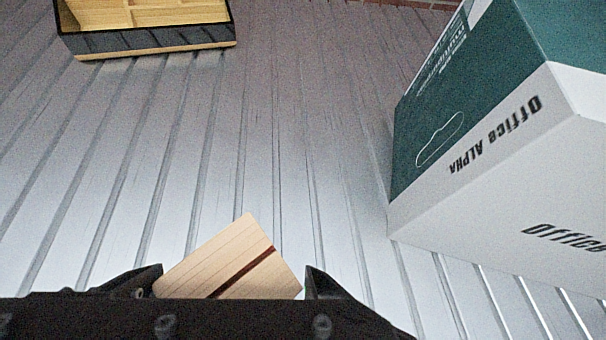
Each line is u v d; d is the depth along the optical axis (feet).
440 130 0.792
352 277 0.870
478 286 0.907
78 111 1.113
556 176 0.485
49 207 0.874
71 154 0.995
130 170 0.988
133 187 0.951
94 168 0.974
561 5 0.630
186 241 0.868
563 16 0.591
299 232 0.935
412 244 0.949
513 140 0.479
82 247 0.818
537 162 0.469
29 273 0.768
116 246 0.832
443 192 0.665
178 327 0.188
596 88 0.421
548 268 0.828
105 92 1.193
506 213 0.629
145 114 1.185
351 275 0.873
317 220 1.004
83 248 0.817
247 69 1.477
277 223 0.984
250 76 1.386
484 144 0.558
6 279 0.746
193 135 1.119
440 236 0.832
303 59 1.534
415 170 0.889
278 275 0.391
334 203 1.019
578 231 0.616
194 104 1.221
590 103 0.394
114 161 1.001
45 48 1.330
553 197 0.537
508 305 0.883
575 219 0.580
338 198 1.034
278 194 1.054
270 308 0.208
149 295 0.387
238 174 1.083
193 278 0.389
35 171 0.949
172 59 1.384
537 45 0.496
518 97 0.498
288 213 0.971
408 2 2.371
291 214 0.970
